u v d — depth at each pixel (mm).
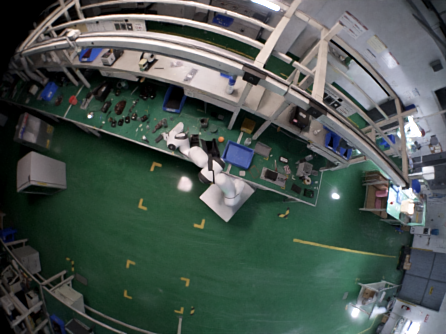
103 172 1717
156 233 1996
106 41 278
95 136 1646
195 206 2229
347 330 3361
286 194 1854
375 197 3499
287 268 2698
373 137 1316
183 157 1473
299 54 2913
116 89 1174
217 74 1118
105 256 1639
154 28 1911
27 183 573
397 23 1113
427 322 2577
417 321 2999
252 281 2456
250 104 1208
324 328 3009
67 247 1328
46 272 965
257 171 1742
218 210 1630
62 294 802
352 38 1985
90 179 1618
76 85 887
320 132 1454
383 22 1275
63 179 1325
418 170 5083
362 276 3522
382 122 1219
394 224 3806
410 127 3481
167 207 2082
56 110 792
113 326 1452
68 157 1419
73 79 778
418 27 883
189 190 2211
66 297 825
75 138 1471
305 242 2857
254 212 2542
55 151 1270
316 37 2305
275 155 1832
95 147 1653
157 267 1951
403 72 2075
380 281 3939
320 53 672
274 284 2592
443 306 2331
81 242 1475
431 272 3628
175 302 1981
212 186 1622
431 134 3139
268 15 1810
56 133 1251
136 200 1915
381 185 3448
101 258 1604
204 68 1079
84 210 1550
